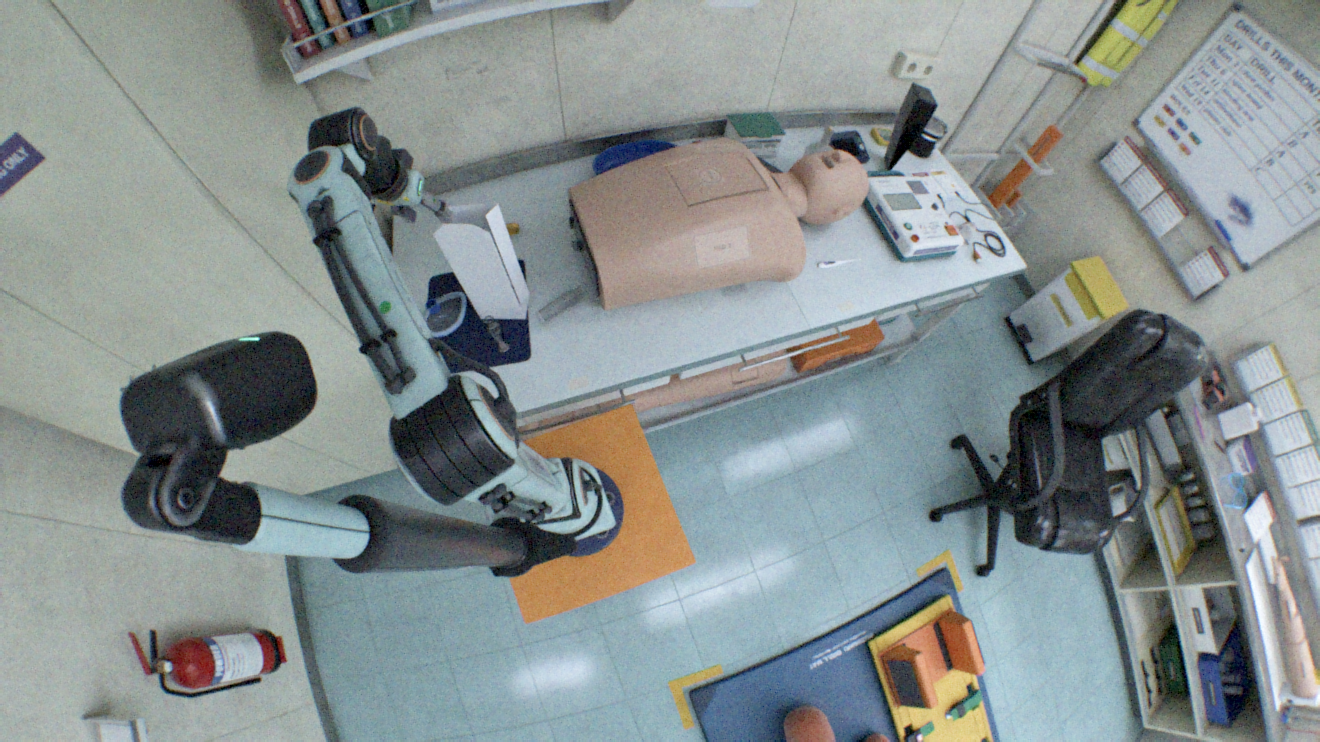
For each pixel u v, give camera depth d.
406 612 1.352
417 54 0.703
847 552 1.530
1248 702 0.660
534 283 0.953
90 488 0.557
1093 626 1.368
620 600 1.435
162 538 0.761
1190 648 0.900
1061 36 0.967
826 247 1.042
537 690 1.289
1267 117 0.551
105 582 0.520
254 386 0.133
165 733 0.492
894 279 1.020
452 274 0.952
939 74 1.128
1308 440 0.625
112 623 0.496
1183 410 0.996
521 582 0.738
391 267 0.257
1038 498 1.036
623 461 0.838
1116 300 1.420
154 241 0.357
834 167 0.880
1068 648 1.336
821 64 1.035
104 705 0.379
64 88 0.152
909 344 1.632
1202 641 0.876
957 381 1.843
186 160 0.320
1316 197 0.477
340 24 0.440
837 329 1.066
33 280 0.254
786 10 0.853
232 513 0.128
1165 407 1.279
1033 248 1.948
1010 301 2.071
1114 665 1.273
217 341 0.572
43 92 0.138
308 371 0.171
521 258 0.979
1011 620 1.409
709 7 0.810
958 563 1.514
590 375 0.875
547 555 0.586
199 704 0.640
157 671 0.519
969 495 1.630
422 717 1.200
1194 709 0.804
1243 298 0.859
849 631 1.385
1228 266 0.897
